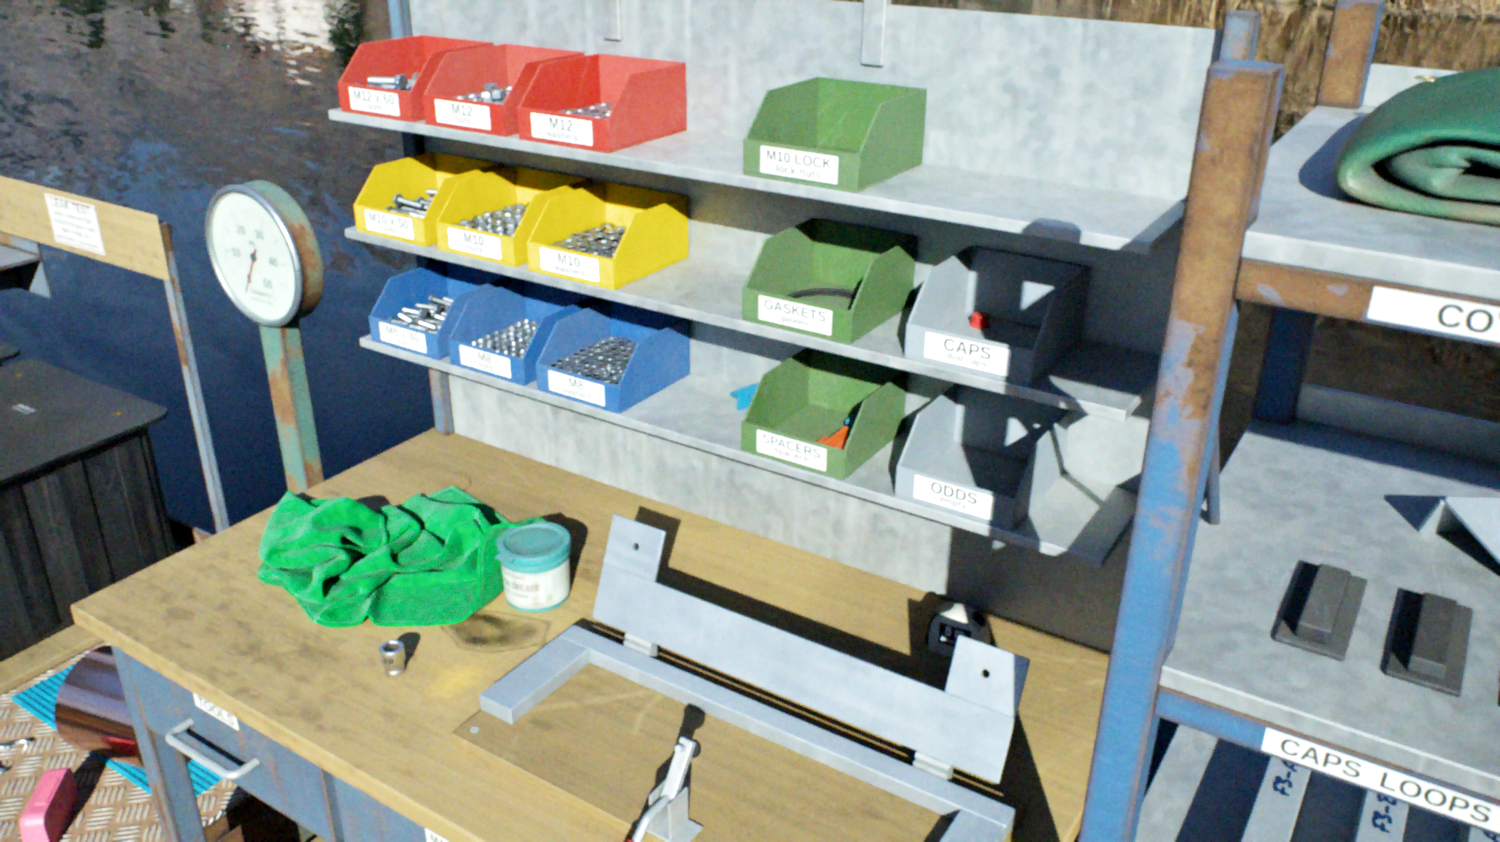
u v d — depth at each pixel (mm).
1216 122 730
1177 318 787
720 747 1340
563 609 1618
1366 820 1165
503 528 1623
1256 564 1023
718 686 1405
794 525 1753
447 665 1503
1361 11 1101
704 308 1487
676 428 1586
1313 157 942
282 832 2192
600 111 1583
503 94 1626
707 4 1519
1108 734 935
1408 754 810
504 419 2029
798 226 1509
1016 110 1347
